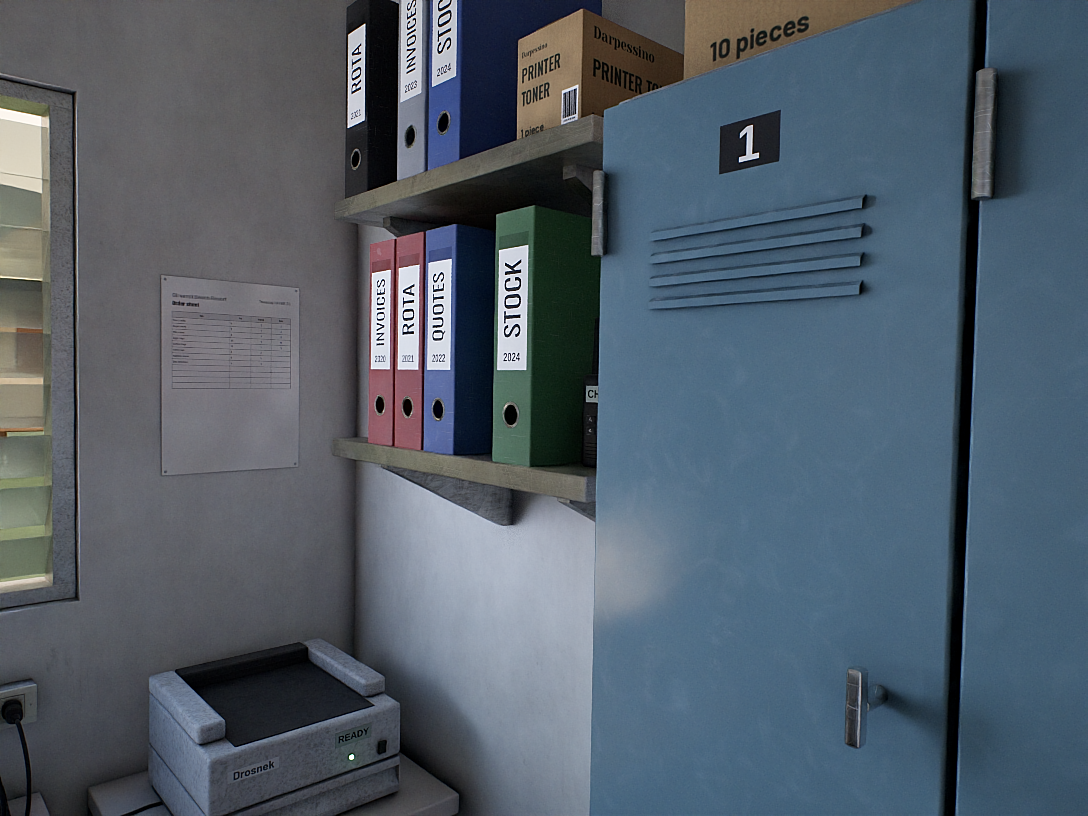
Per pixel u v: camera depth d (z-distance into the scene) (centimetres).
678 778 60.5
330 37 184.0
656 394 61.7
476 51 106.6
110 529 157.2
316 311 184.5
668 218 60.5
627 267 63.8
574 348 99.6
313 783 143.3
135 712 161.7
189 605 168.0
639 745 63.5
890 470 47.8
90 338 153.4
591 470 92.3
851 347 49.5
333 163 185.8
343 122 187.1
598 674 67.0
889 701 48.0
